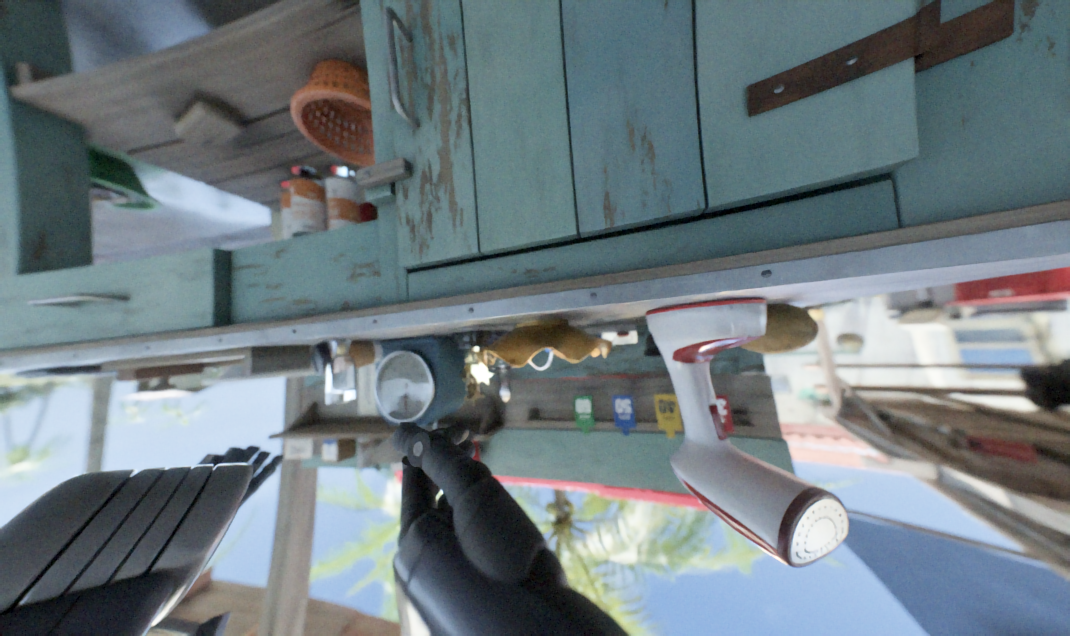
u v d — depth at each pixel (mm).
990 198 260
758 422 737
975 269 264
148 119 771
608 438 842
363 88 602
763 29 293
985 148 264
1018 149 260
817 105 275
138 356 566
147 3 814
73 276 648
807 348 7020
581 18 350
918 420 3253
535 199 353
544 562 109
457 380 701
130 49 915
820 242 259
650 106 318
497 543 110
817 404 4368
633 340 701
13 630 200
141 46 904
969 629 2121
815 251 260
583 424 802
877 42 266
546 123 355
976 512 2839
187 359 577
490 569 106
